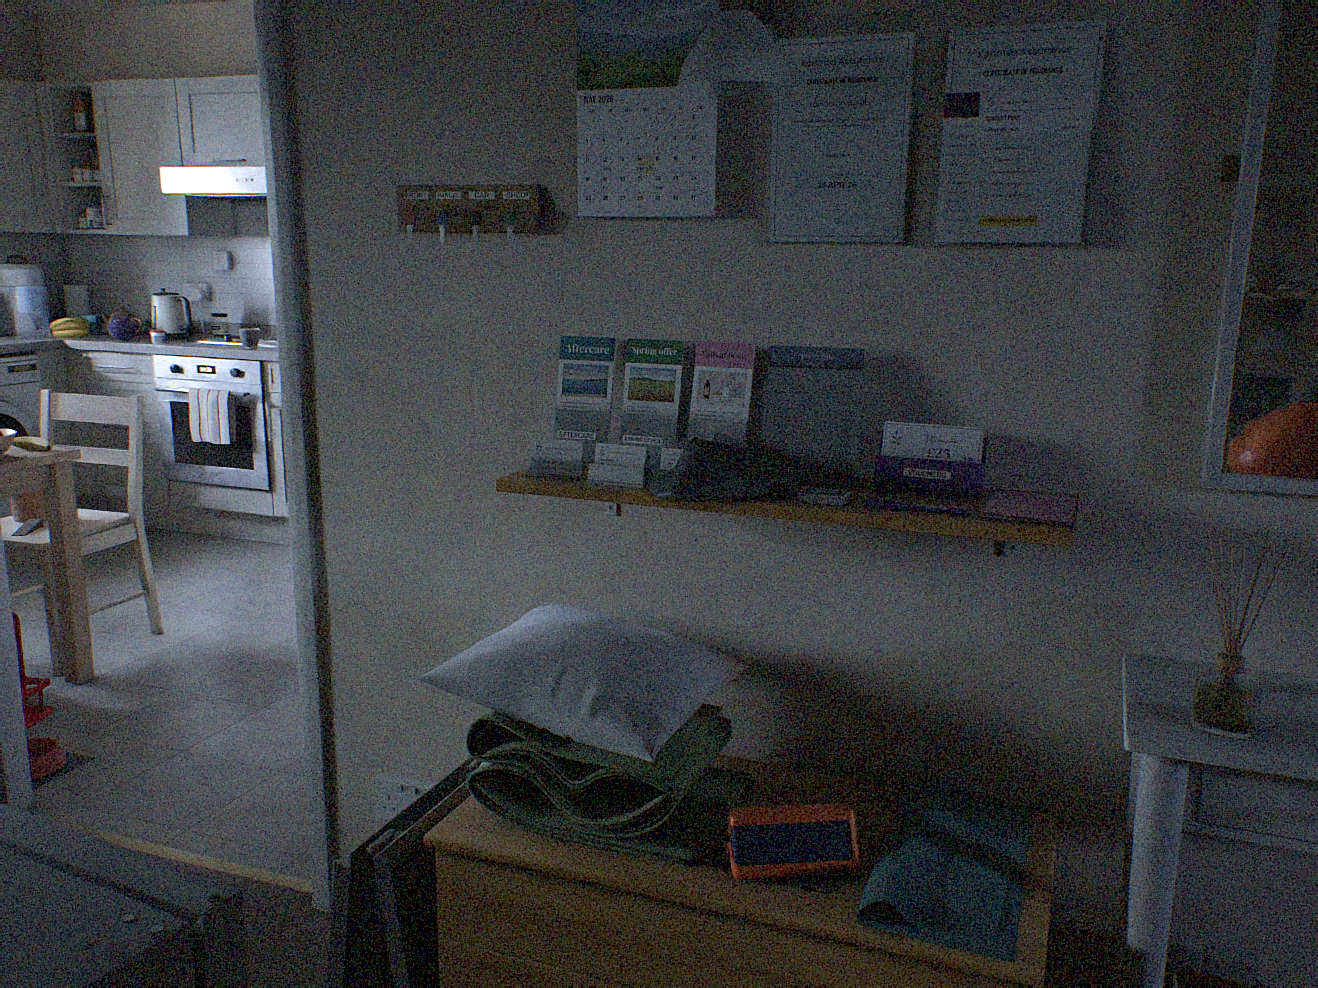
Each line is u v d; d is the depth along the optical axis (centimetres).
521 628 177.2
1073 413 168.6
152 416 534.7
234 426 511.4
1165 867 145.8
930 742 186.9
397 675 224.0
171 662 381.7
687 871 159.6
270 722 334.9
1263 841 142.3
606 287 191.5
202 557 506.9
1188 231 158.4
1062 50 159.1
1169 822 144.4
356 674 227.7
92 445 552.3
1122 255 162.0
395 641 222.6
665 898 155.6
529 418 201.8
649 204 183.2
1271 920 173.1
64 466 350.2
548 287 195.3
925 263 171.9
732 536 192.2
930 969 144.8
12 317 551.8
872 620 186.2
